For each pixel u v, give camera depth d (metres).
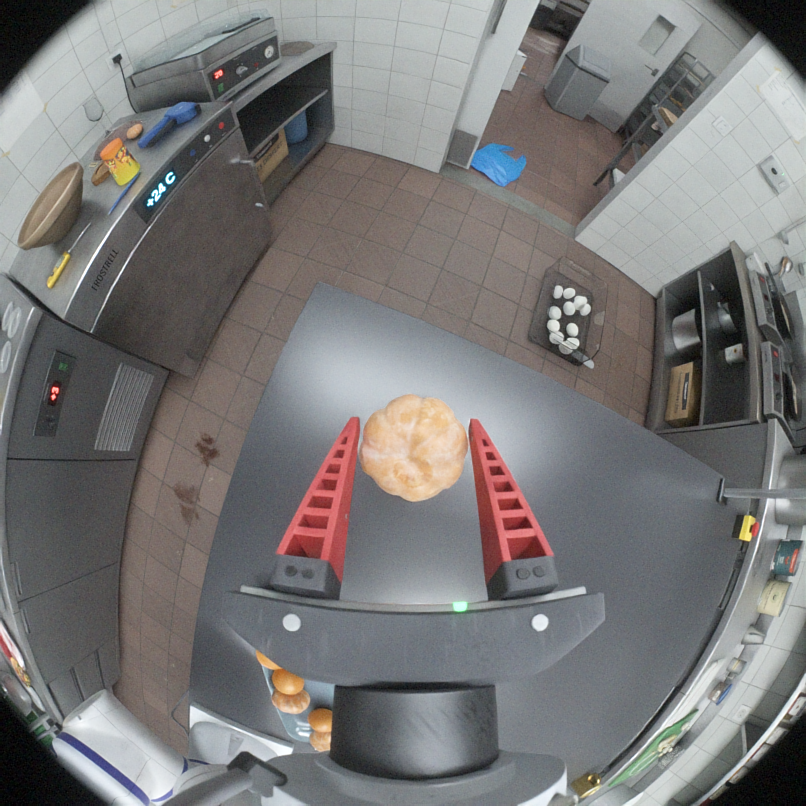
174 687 0.889
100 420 0.731
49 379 0.455
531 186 1.627
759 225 0.646
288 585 0.090
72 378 0.558
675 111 1.329
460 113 1.181
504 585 0.094
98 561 0.743
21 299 0.317
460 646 0.073
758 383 0.695
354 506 0.399
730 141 0.435
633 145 1.205
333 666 0.066
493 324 1.425
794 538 0.472
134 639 0.912
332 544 0.106
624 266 1.565
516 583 0.092
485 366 0.451
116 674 0.673
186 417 1.186
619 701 0.382
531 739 0.351
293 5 0.504
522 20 0.522
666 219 1.075
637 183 1.000
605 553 0.433
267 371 1.265
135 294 0.619
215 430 1.199
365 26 0.663
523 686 0.377
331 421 0.412
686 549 0.458
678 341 1.385
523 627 0.076
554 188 1.658
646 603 0.428
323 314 0.432
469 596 0.398
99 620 0.674
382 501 0.405
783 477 0.508
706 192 0.765
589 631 0.073
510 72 1.630
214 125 0.535
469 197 1.537
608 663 0.399
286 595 0.095
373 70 0.930
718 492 0.490
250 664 0.333
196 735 0.222
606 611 0.417
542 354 1.438
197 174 0.611
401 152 1.459
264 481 0.389
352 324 0.435
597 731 0.360
